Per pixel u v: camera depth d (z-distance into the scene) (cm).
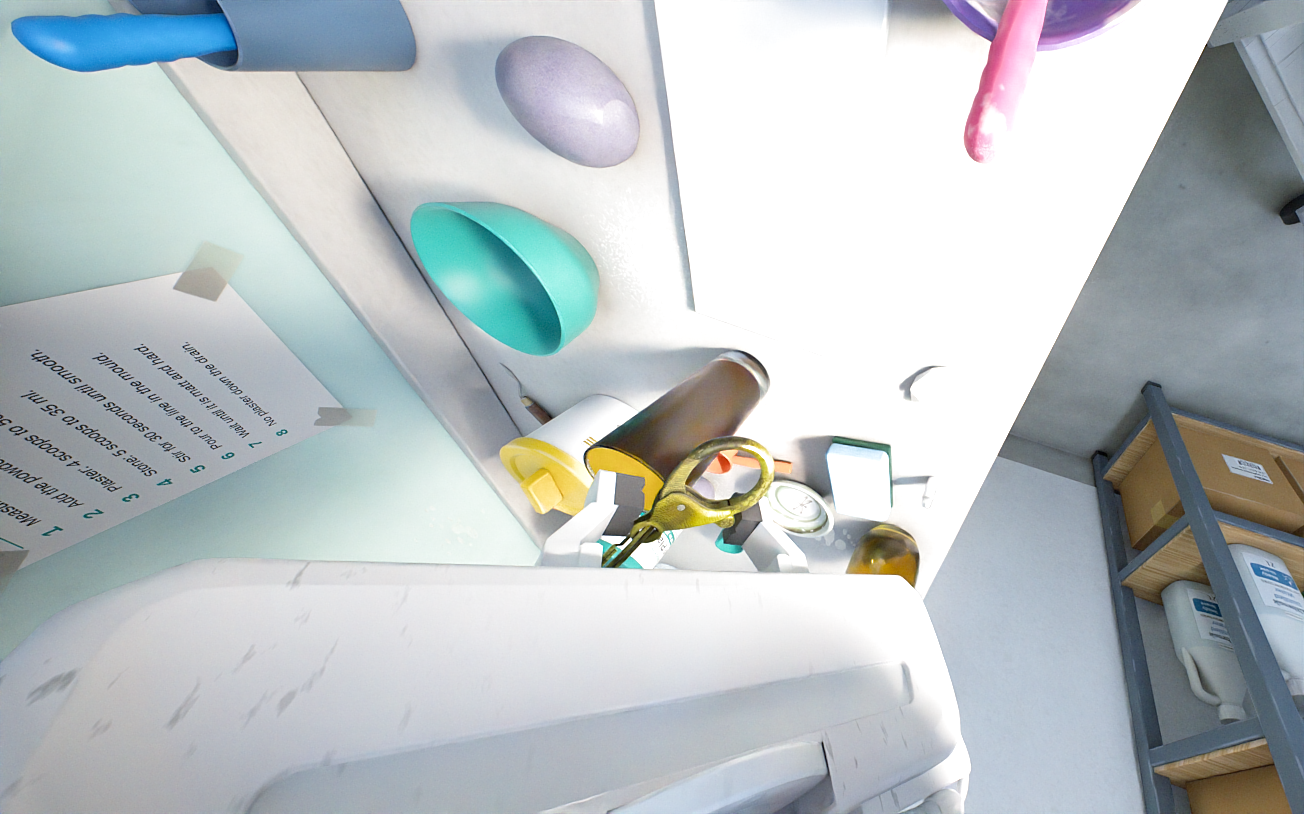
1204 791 67.8
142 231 27.2
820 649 13.9
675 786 8.4
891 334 31.7
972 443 36.7
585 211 31.5
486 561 57.7
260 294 32.4
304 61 23.3
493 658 8.6
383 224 36.6
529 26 24.5
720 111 24.2
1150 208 93.2
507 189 32.0
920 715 14.5
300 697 6.8
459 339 44.9
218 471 33.1
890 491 42.7
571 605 10.2
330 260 34.3
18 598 27.0
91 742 5.5
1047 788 71.8
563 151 23.6
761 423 42.0
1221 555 74.0
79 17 17.4
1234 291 99.4
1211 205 90.1
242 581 7.3
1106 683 87.1
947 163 23.7
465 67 27.0
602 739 9.0
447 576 9.1
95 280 26.2
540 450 37.9
